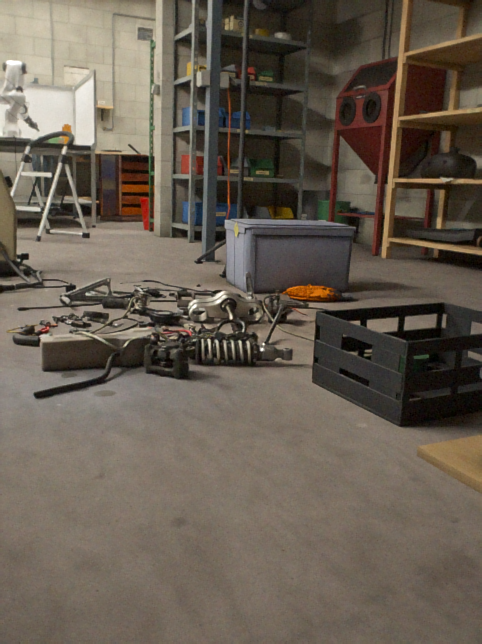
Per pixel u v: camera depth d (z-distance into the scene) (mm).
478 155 4033
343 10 5246
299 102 5353
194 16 4378
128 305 2133
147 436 1119
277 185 5426
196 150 5049
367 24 4972
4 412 1205
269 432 1159
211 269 3307
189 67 4650
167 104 4872
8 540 784
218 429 1163
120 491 918
